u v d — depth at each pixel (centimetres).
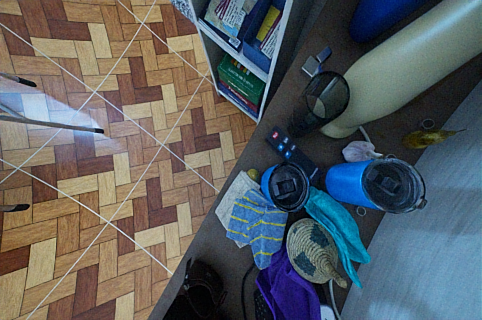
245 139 90.3
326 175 29.4
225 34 49.5
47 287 84.1
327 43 35.0
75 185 88.5
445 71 18.3
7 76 87.7
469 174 26.6
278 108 33.7
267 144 32.9
